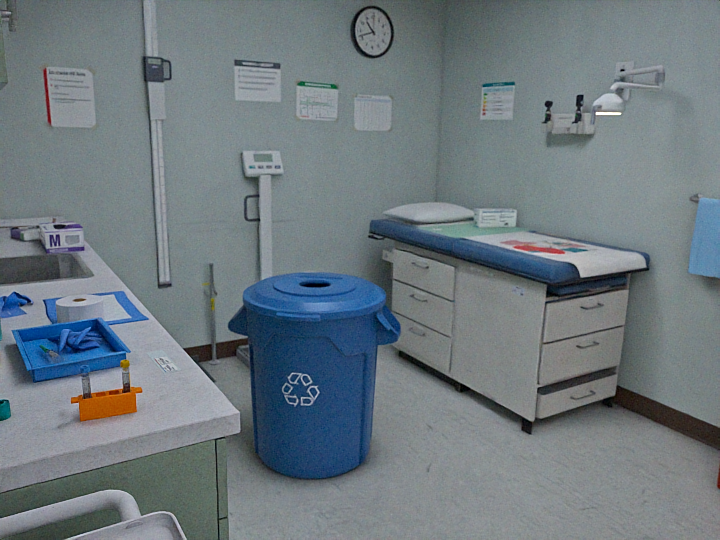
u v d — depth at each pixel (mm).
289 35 3523
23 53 2872
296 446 2407
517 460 2629
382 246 4167
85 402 979
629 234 3043
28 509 879
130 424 977
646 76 2886
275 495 2343
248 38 3404
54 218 2981
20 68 2877
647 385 3043
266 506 2274
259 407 2489
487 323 3019
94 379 1144
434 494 2372
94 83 3050
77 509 858
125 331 1409
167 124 3271
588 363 2936
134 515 849
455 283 3197
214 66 3338
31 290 1730
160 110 3181
